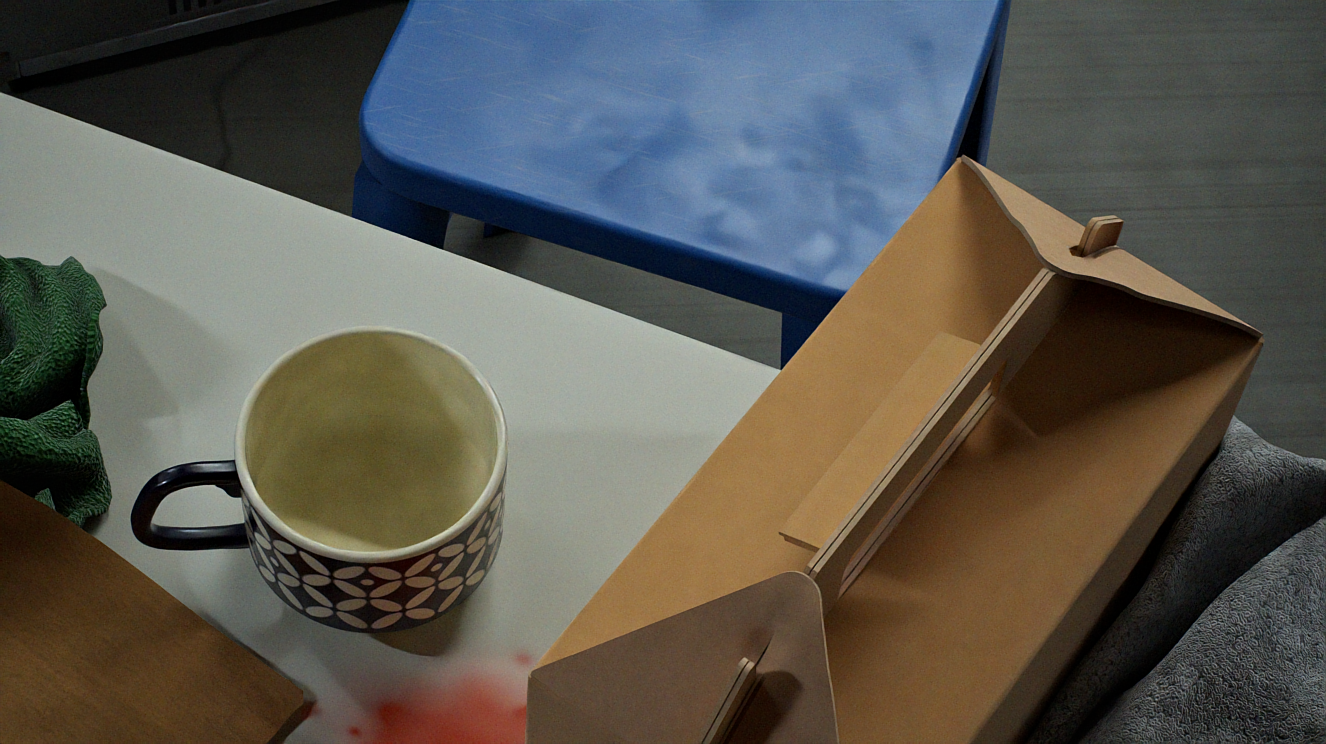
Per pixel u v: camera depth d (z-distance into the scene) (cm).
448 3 149.5
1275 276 198.1
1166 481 86.9
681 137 146.0
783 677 79.3
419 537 99.0
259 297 105.7
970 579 84.1
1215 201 201.0
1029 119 203.8
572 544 101.2
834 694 82.0
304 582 95.3
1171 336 88.6
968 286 89.2
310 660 98.5
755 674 79.3
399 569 93.7
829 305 142.4
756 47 149.0
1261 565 90.1
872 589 83.6
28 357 101.3
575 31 149.0
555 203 143.6
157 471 101.9
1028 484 85.7
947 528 84.8
